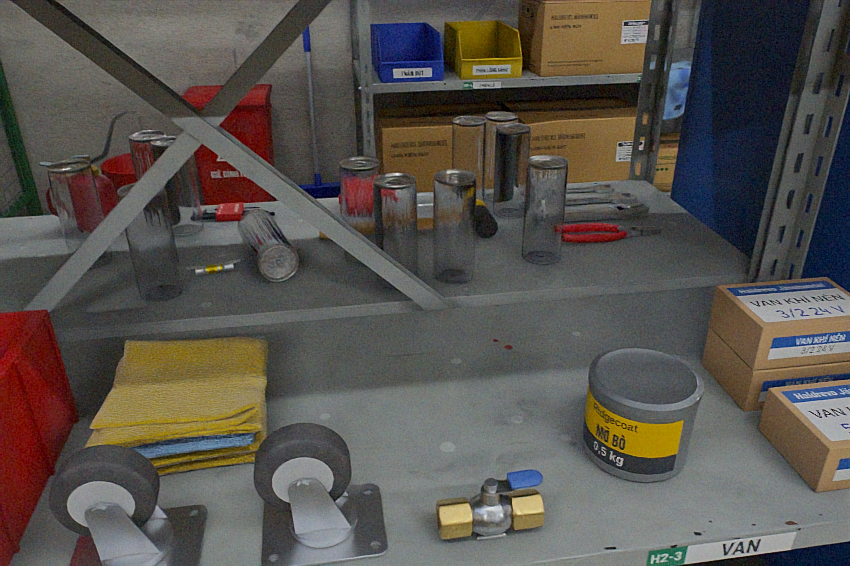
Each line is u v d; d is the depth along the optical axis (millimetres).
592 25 2371
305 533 562
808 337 686
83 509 520
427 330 865
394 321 885
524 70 2529
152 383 680
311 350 827
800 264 936
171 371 700
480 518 559
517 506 566
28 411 607
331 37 2731
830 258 940
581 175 2620
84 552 560
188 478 638
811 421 626
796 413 636
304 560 552
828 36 852
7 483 560
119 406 649
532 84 2410
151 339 851
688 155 1281
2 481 553
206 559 557
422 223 1121
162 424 630
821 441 603
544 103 2754
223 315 902
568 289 965
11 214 2566
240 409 629
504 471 643
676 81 2473
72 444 681
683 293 946
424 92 2884
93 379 777
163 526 568
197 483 632
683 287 993
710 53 1185
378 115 2599
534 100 2795
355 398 743
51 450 649
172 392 670
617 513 597
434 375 780
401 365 798
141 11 2586
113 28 2597
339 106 2856
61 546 570
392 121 2523
